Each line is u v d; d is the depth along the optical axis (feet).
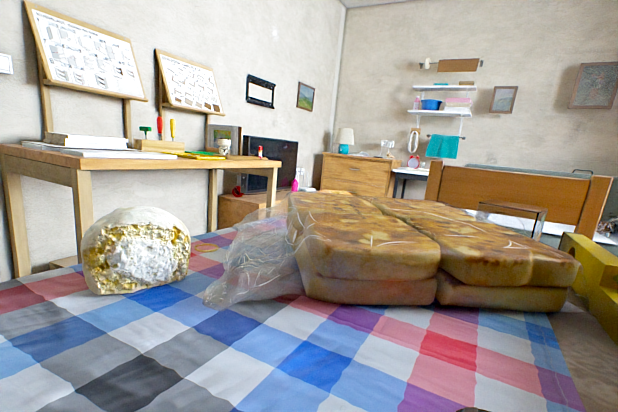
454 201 2.852
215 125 7.358
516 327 0.886
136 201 6.503
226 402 0.538
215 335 0.717
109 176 5.937
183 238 0.928
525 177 2.595
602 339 0.879
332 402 0.560
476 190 2.762
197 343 0.683
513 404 0.598
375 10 12.219
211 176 7.998
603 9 9.339
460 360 0.712
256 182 8.382
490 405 0.589
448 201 2.873
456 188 2.827
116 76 5.366
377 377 0.633
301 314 0.844
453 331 0.833
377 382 0.619
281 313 0.839
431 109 10.841
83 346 0.640
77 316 0.738
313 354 0.686
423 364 0.688
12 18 4.437
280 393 0.569
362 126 13.184
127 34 5.740
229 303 0.862
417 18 11.588
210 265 1.110
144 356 0.628
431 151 11.411
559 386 0.662
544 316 0.970
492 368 0.696
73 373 0.565
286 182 9.661
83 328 0.697
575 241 1.311
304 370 0.634
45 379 0.550
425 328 0.835
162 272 0.908
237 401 0.542
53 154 3.843
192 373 0.596
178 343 0.677
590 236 2.472
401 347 0.741
